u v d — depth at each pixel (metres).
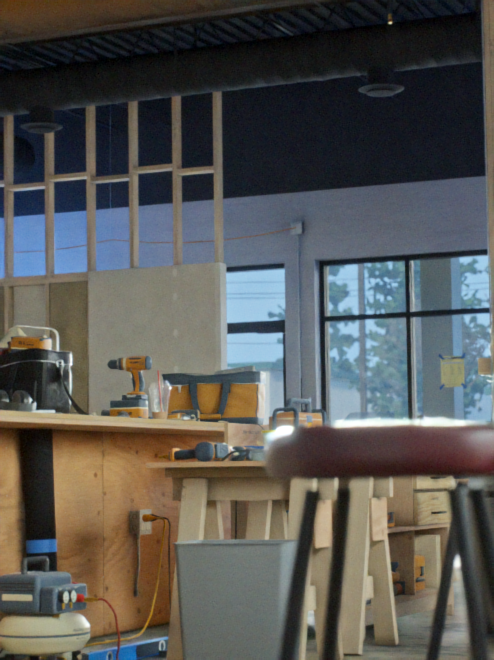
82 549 7.313
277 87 15.833
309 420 7.470
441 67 15.191
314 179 15.612
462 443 2.184
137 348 13.861
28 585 6.294
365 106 15.460
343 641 6.561
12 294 14.486
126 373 13.886
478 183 14.970
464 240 14.984
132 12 0.644
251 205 15.852
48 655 6.284
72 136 16.697
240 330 15.991
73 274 14.173
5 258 14.456
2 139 15.753
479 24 11.951
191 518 6.297
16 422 6.219
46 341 6.752
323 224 15.543
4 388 6.746
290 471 2.245
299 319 15.539
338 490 2.458
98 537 7.449
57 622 6.266
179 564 5.707
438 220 15.096
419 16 14.283
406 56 12.212
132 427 7.032
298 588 2.243
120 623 7.599
